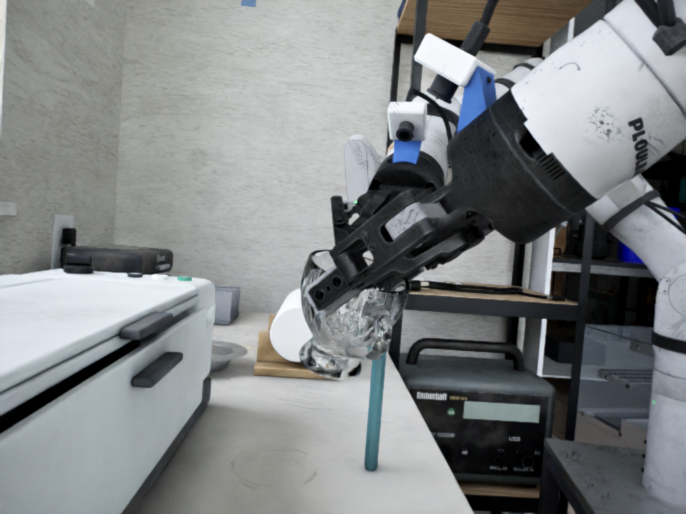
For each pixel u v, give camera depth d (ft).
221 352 2.269
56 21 3.031
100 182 3.777
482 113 0.868
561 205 0.803
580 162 0.749
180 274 4.124
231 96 4.076
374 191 1.629
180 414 1.236
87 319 0.888
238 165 4.103
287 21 4.067
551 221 0.835
